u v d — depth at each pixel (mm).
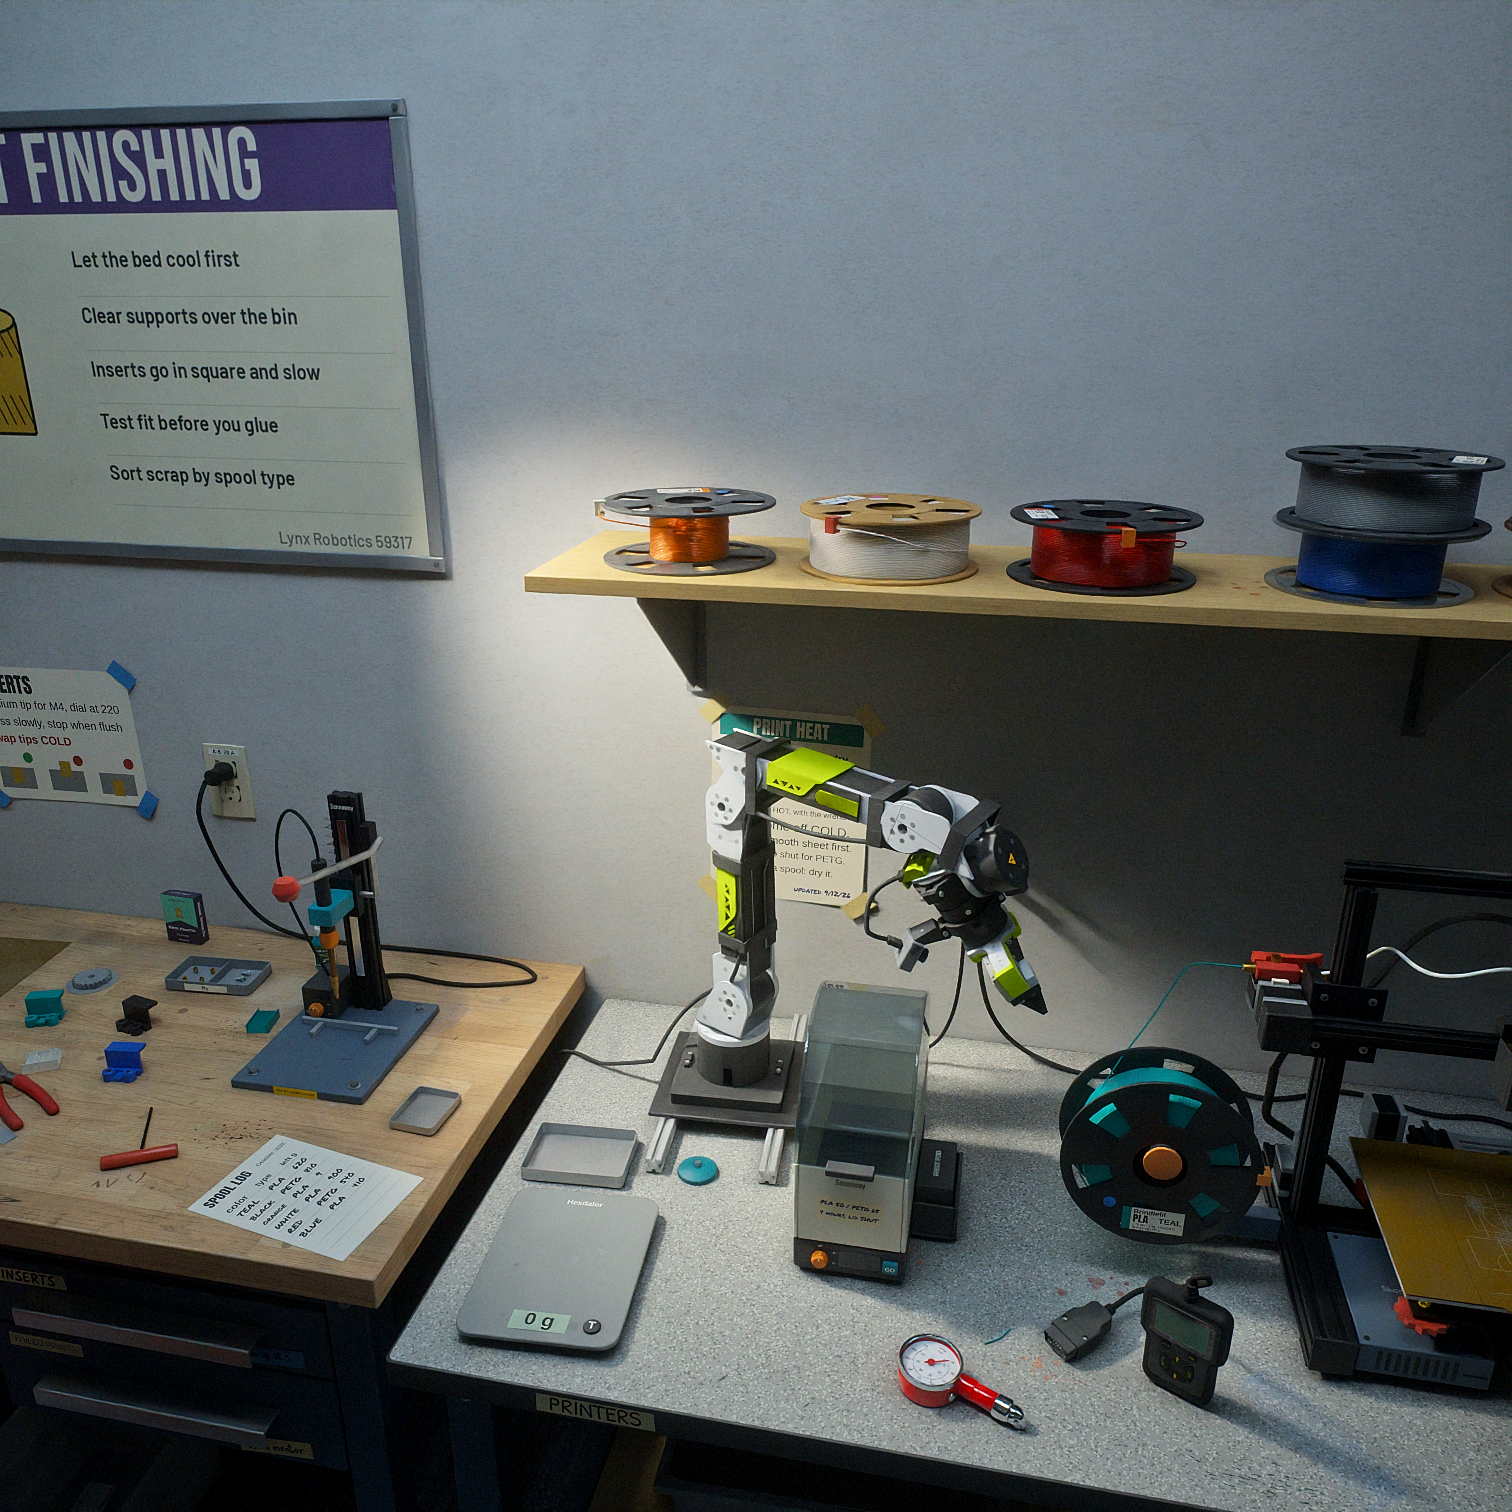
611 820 1775
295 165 1540
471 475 1639
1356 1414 1181
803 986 1804
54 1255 1440
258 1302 1387
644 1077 1686
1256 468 1438
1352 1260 1299
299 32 1491
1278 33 1290
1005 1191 1473
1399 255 1336
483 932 1888
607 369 1554
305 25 1487
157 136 1564
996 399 1471
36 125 1586
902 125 1392
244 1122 1515
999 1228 1415
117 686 1868
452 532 1673
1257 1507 1091
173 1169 1434
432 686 1760
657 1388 1210
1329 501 1243
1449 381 1367
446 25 1454
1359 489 1216
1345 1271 1285
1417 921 1583
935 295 1446
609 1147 1546
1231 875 1613
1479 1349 1190
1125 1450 1145
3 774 1971
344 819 1622
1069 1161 1303
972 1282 1338
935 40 1356
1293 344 1386
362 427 1641
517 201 1506
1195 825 1600
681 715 1696
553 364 1566
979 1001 1753
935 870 1327
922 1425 1170
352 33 1479
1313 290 1364
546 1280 1317
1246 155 1333
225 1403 1448
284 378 1640
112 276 1640
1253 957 1327
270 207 1565
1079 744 1595
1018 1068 1705
